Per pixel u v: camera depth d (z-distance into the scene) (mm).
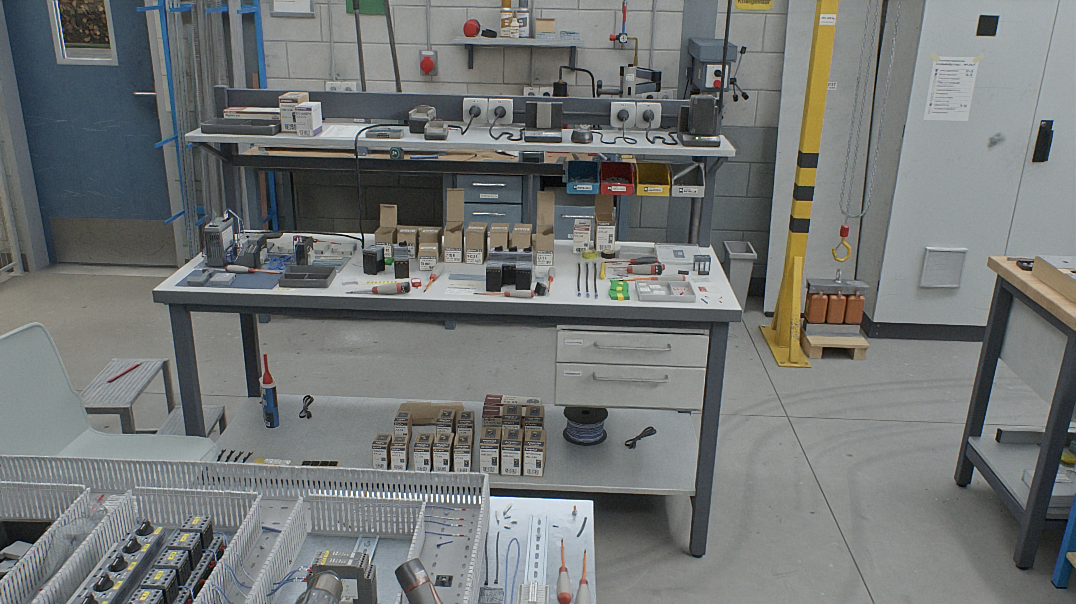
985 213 4488
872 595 2821
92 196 5475
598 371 2751
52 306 4985
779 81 4911
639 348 2676
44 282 5344
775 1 4767
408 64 4966
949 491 3391
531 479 2950
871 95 4796
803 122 4252
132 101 5259
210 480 1683
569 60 4920
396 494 1675
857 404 4053
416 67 4969
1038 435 3288
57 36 5142
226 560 1424
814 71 4124
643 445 3172
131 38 5131
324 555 1384
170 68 4971
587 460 3069
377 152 4649
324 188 5236
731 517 3204
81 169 5418
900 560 2990
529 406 3185
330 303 2676
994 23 4663
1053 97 4277
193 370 2824
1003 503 3322
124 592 1321
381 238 2996
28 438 2536
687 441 3205
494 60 4938
